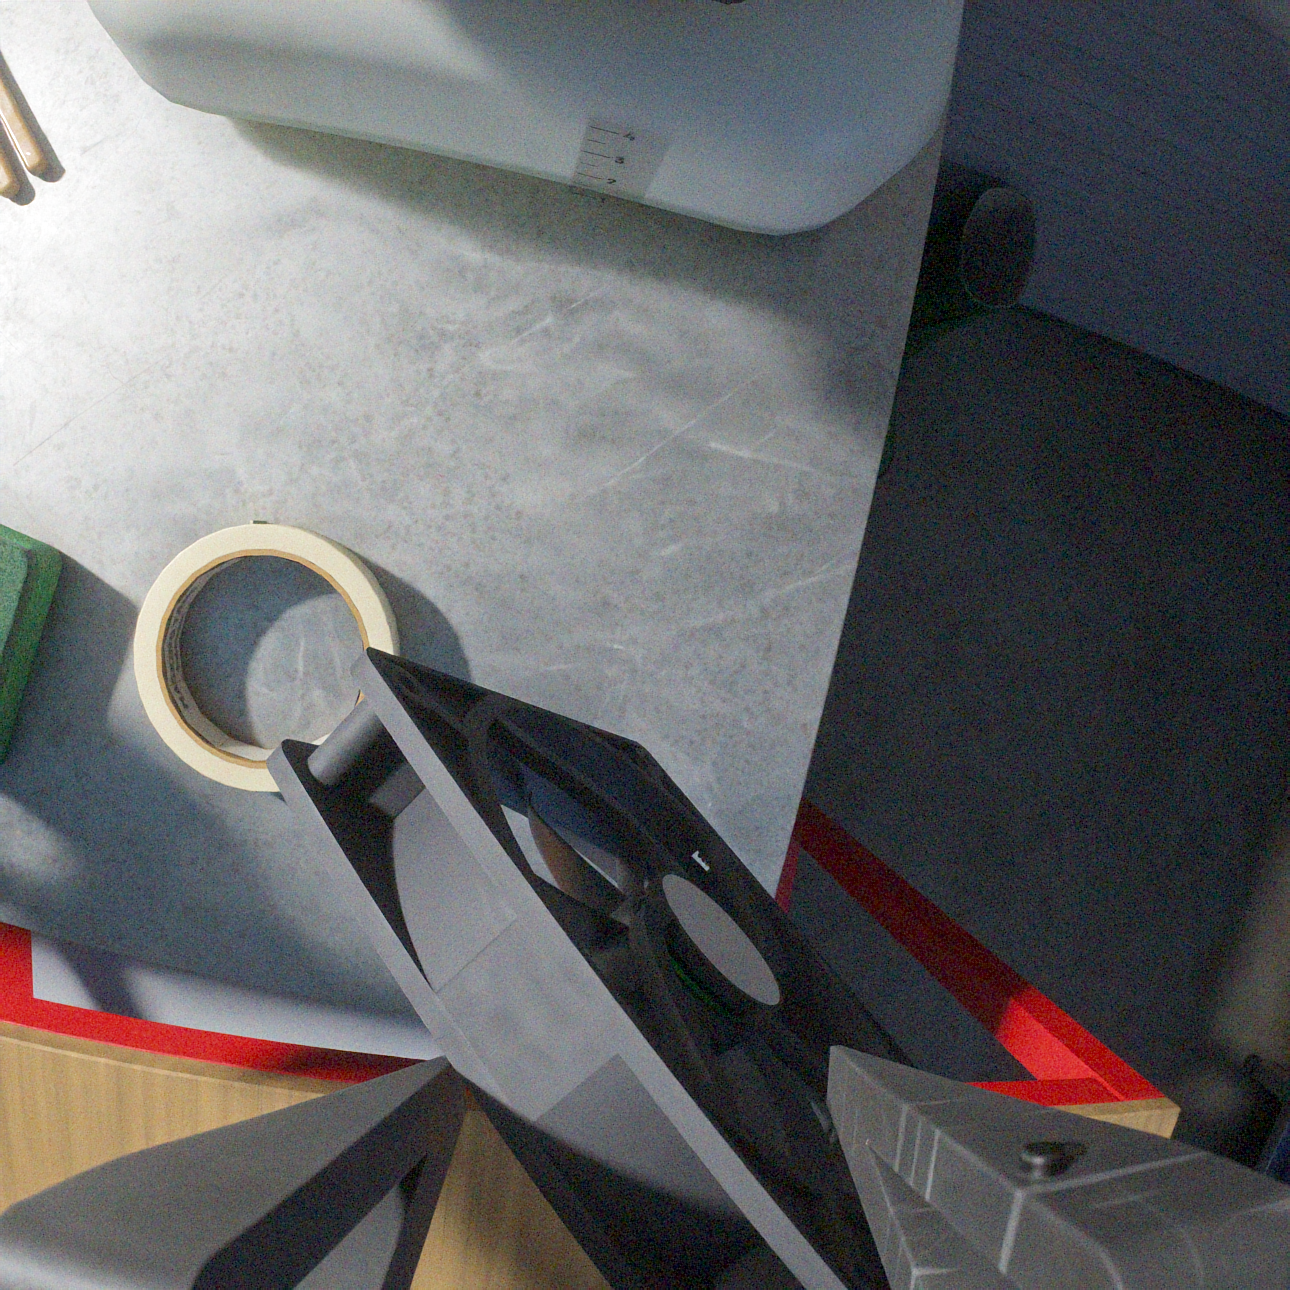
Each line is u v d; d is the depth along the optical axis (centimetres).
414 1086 11.4
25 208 32.9
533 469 37.0
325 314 35.2
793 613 39.1
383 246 35.2
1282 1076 143.1
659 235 36.6
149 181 33.6
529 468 37.0
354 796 15.3
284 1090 42.0
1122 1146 7.9
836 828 107.6
